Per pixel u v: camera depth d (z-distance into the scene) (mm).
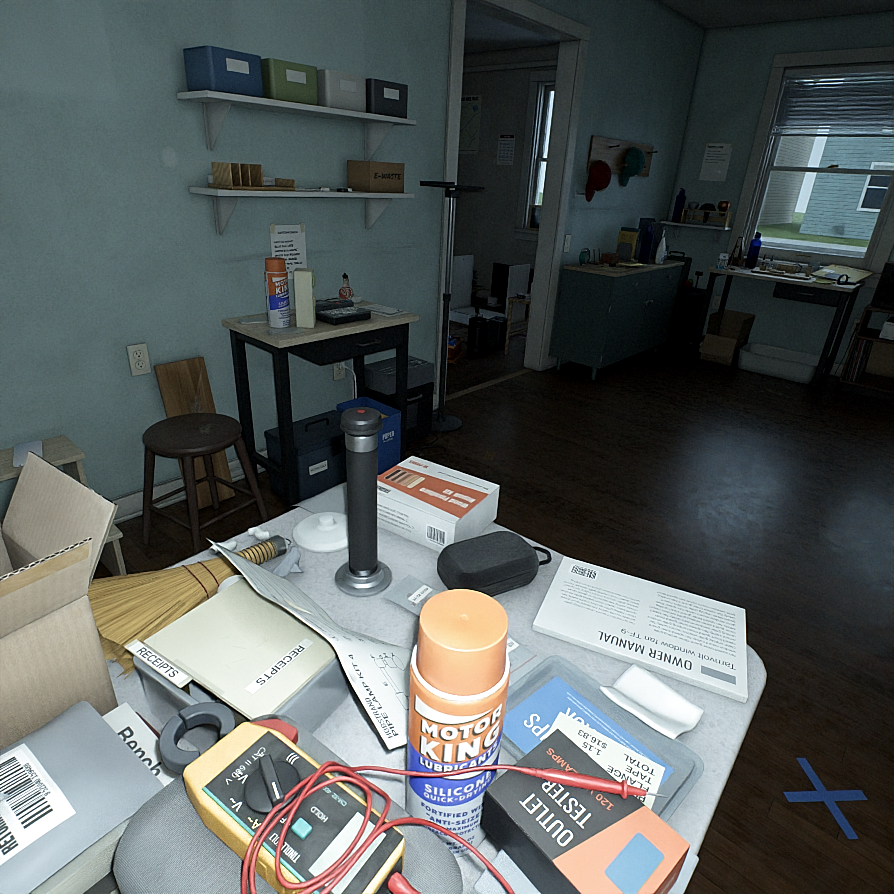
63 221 1815
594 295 3947
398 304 3013
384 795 434
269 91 1998
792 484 2843
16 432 1905
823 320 4560
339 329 2197
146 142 1915
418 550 943
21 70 1626
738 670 729
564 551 2229
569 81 3522
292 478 2310
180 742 610
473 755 464
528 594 858
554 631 776
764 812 1332
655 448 3145
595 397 3837
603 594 850
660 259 4361
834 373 4592
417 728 470
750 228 4761
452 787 477
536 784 453
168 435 1945
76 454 1851
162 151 1960
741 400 3938
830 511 2619
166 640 623
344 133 2455
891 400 4074
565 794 447
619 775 597
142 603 747
